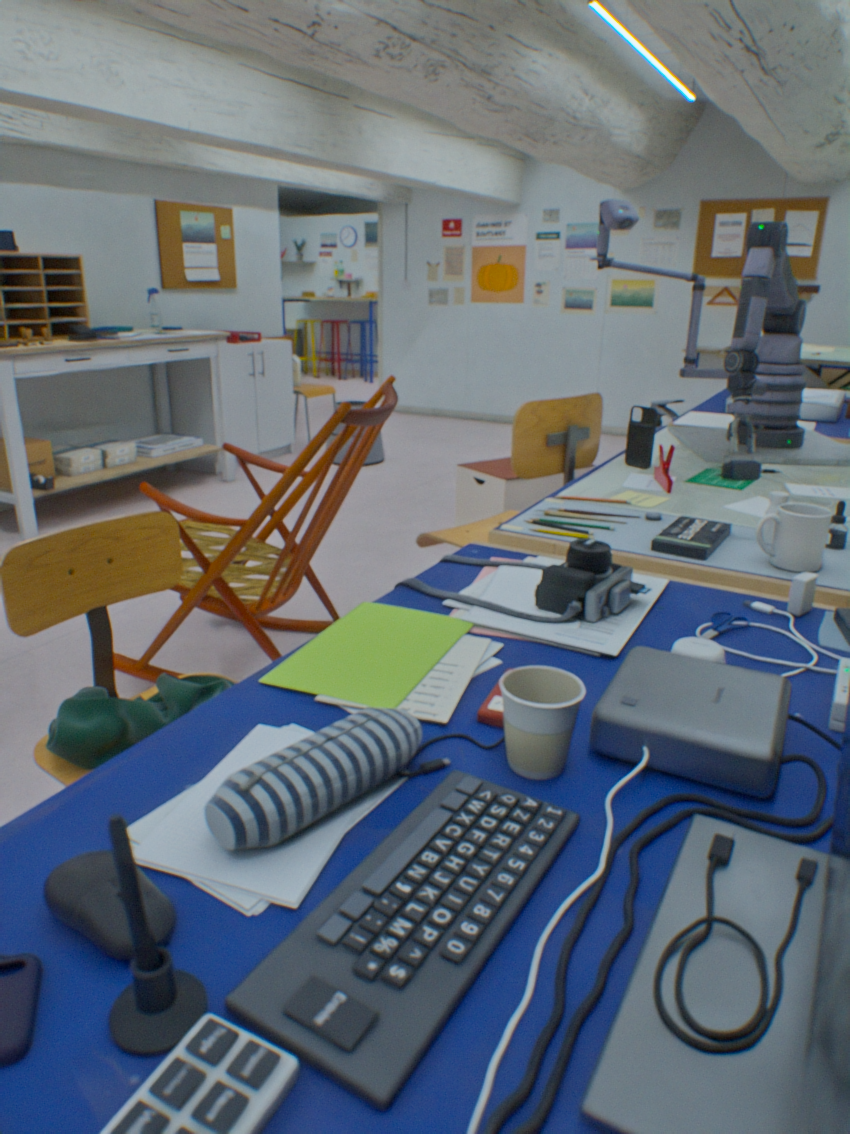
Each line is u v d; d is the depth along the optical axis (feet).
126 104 10.065
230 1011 1.595
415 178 16.276
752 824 2.167
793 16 6.931
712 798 2.312
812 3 6.993
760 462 6.662
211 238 16.949
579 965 1.738
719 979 1.656
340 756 2.175
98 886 1.782
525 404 6.198
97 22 9.482
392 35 8.741
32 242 13.516
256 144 12.228
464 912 1.833
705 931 1.763
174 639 9.043
